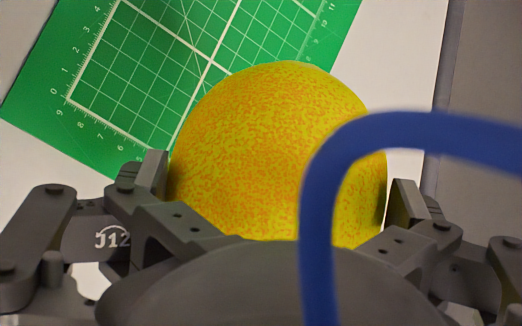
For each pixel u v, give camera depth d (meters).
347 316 0.141
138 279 0.200
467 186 1.243
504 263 0.232
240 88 0.287
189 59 0.397
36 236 0.212
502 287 0.229
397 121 0.088
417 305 0.160
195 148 0.281
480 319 0.244
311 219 0.104
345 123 0.095
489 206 1.203
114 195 0.241
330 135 0.097
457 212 1.250
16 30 0.358
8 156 0.357
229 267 0.158
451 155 0.084
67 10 0.366
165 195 0.293
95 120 0.373
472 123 0.082
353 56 0.452
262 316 0.139
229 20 0.408
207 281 0.155
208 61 0.403
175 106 0.394
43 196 0.235
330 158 0.097
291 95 0.281
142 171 0.264
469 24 1.302
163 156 0.279
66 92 0.367
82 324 0.194
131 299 0.191
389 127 0.089
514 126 0.080
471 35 1.294
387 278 0.162
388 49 0.465
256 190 0.266
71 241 0.240
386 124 0.089
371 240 0.222
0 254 0.201
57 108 0.365
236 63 0.411
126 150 0.381
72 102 0.368
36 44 0.360
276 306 0.142
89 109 0.372
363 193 0.280
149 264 0.228
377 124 0.090
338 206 0.271
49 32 0.362
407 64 0.472
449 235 0.245
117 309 0.189
